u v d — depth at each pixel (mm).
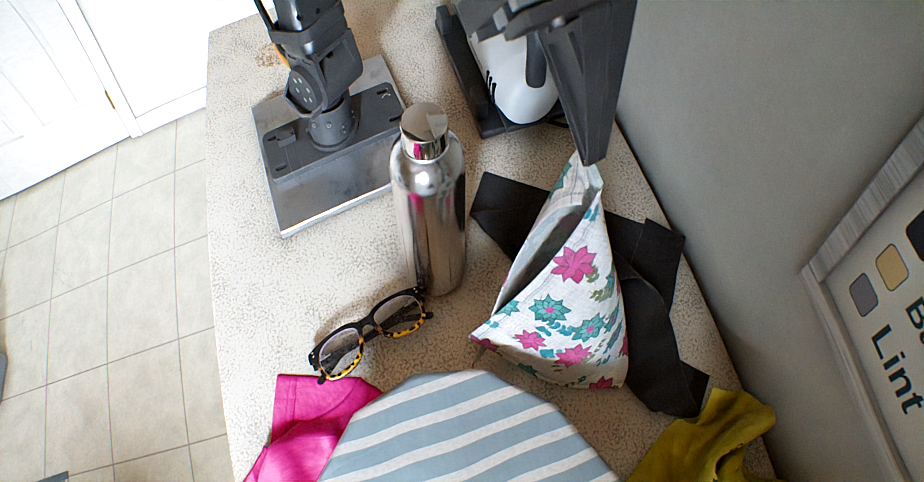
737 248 536
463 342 575
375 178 652
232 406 537
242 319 582
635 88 666
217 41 794
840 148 355
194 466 1345
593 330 448
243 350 566
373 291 600
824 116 364
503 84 631
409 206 467
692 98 550
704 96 528
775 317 491
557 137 700
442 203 464
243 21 814
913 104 274
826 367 421
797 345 462
